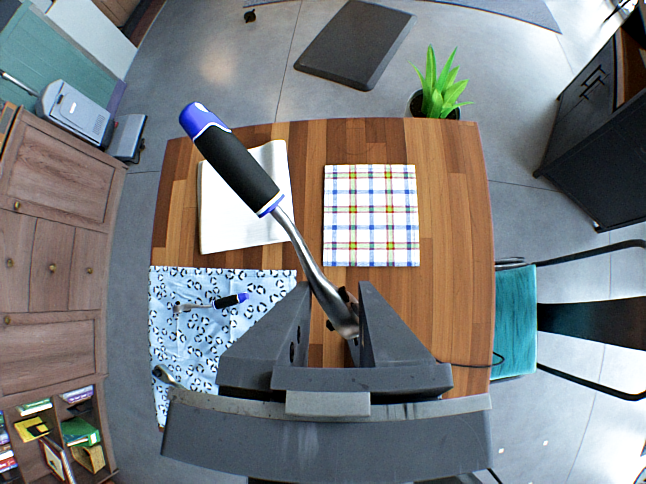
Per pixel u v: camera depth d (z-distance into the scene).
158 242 0.536
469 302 0.443
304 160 0.515
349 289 0.473
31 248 0.824
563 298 1.062
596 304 0.469
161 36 1.662
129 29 1.702
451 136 0.485
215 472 1.157
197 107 0.120
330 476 0.056
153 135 1.484
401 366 0.075
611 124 0.576
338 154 0.508
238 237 0.507
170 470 1.185
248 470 0.057
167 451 0.059
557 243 1.102
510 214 1.156
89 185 1.172
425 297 0.455
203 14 1.628
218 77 1.477
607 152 0.680
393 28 1.355
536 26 1.268
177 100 1.498
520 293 0.616
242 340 0.091
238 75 1.456
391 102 1.305
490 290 0.440
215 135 0.123
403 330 0.098
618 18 1.175
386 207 0.481
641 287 0.968
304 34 1.445
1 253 0.654
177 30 1.640
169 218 0.539
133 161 1.480
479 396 0.067
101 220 1.292
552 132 1.089
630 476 0.721
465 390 0.421
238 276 0.501
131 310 1.342
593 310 0.478
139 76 1.612
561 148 0.922
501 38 1.285
